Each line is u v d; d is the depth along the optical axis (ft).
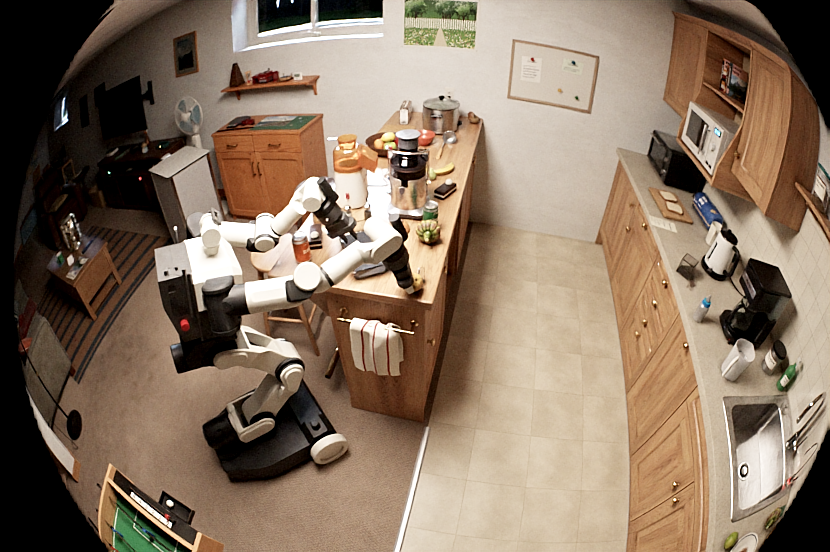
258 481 5.513
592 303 8.876
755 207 4.996
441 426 6.591
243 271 9.333
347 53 8.393
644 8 6.015
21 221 9.809
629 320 7.103
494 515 5.360
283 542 4.751
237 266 3.762
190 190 8.224
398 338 5.044
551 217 10.460
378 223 3.820
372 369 5.375
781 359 3.396
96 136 11.044
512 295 9.010
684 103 6.275
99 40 4.139
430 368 6.451
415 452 6.205
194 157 8.110
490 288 9.158
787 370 3.293
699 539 2.597
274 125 9.023
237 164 9.580
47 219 8.589
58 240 9.607
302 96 9.361
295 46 8.366
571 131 8.716
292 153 9.056
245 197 10.311
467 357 7.714
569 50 7.322
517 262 9.872
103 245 7.727
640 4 5.980
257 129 8.919
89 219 11.549
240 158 9.385
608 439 6.299
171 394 6.505
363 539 4.984
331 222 4.461
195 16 7.617
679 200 6.790
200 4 7.327
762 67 2.960
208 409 6.412
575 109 8.266
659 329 5.620
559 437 6.399
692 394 4.096
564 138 8.885
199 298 3.430
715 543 2.151
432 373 6.920
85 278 7.116
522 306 8.763
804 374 2.983
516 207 10.497
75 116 10.215
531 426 6.587
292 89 9.246
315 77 8.690
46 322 5.005
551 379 7.335
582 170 9.331
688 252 5.599
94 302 7.828
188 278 3.349
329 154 10.473
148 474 5.038
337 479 5.740
